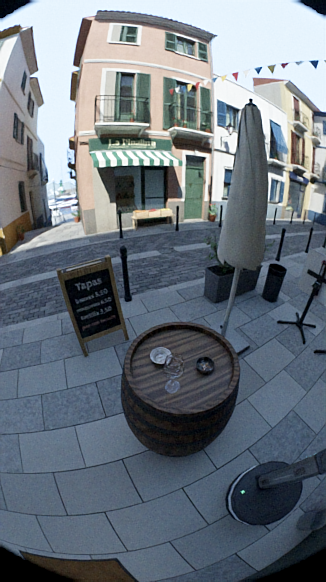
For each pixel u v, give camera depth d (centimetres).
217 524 51.5
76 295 177.7
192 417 62.2
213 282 272.7
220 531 44.9
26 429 107.5
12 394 134.3
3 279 343.5
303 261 440.7
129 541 38.5
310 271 209.1
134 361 87.2
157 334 103.5
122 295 300.5
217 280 262.8
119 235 587.3
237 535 37.9
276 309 266.8
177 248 484.5
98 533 40.8
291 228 808.8
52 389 151.7
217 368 83.3
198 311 267.4
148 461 103.9
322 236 753.4
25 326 225.3
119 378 173.2
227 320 193.9
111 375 175.6
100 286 190.1
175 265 396.3
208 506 67.5
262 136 102.8
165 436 68.6
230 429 125.4
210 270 289.9
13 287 314.8
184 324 106.2
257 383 163.2
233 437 118.4
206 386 75.1
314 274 204.0
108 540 36.3
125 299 284.8
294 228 819.4
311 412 121.1
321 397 131.7
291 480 41.8
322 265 190.1
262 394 151.4
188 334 103.5
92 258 430.1
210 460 103.0
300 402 134.3
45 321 238.6
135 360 87.8
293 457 88.4
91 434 119.5
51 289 312.0
